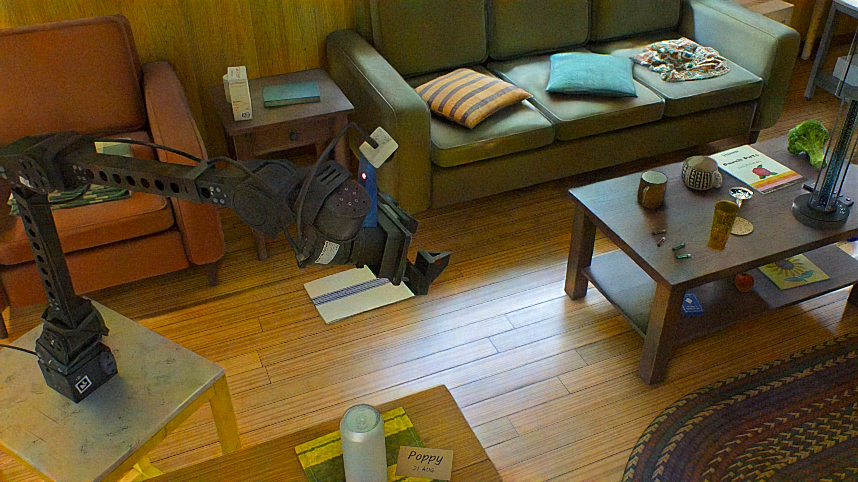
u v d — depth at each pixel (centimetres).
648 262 218.9
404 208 286.5
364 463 112.9
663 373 237.3
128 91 277.7
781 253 223.4
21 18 280.9
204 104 326.6
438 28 317.2
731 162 264.2
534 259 291.2
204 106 327.1
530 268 286.7
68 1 284.1
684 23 366.5
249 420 227.3
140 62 306.5
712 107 321.2
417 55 316.5
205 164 95.2
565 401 232.9
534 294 274.3
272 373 243.2
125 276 256.8
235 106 257.2
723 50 346.9
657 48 330.3
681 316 243.2
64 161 104.9
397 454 125.7
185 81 318.0
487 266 288.0
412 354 249.7
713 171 246.2
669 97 312.3
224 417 153.4
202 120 330.2
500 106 290.9
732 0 392.4
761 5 385.9
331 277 281.2
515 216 315.3
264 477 122.6
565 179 339.1
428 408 134.2
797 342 253.4
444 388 138.1
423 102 268.6
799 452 216.0
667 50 327.4
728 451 216.2
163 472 212.4
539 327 260.0
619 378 240.6
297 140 270.2
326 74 291.7
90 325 134.7
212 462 125.0
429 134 274.0
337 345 253.5
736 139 368.6
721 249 223.1
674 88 316.0
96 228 240.0
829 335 256.1
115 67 271.7
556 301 271.2
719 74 323.6
